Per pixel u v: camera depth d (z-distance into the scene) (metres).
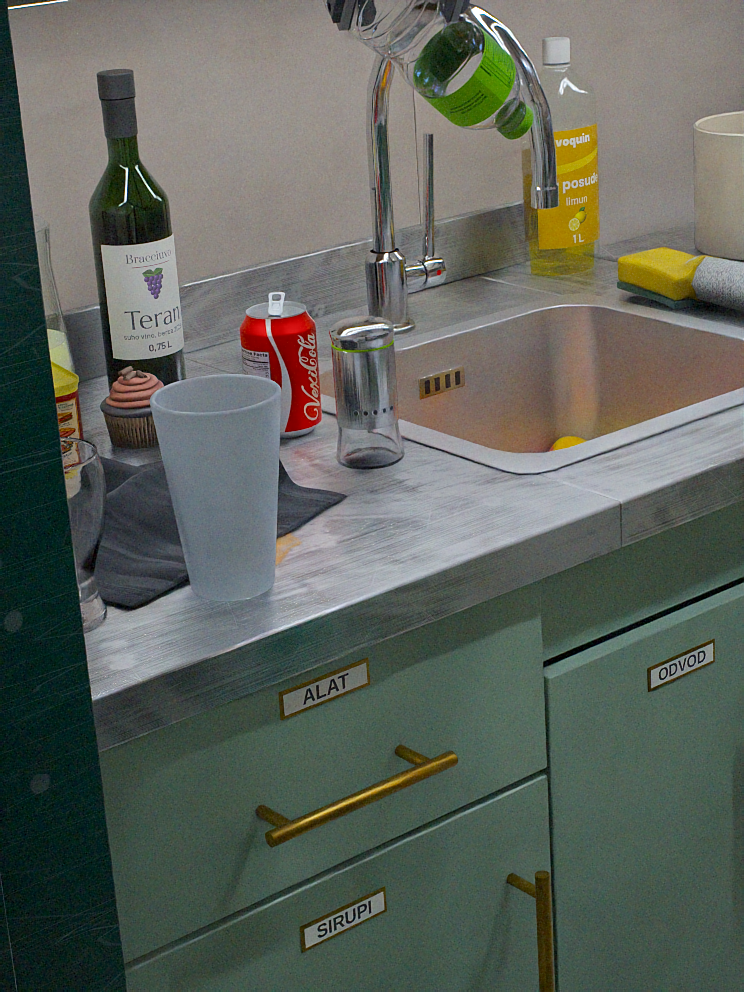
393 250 2.064
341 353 1.665
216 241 2.073
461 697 1.554
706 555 1.727
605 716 1.665
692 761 1.751
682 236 2.395
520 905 1.653
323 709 1.467
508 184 2.307
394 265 2.057
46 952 1.292
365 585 1.464
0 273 1.158
